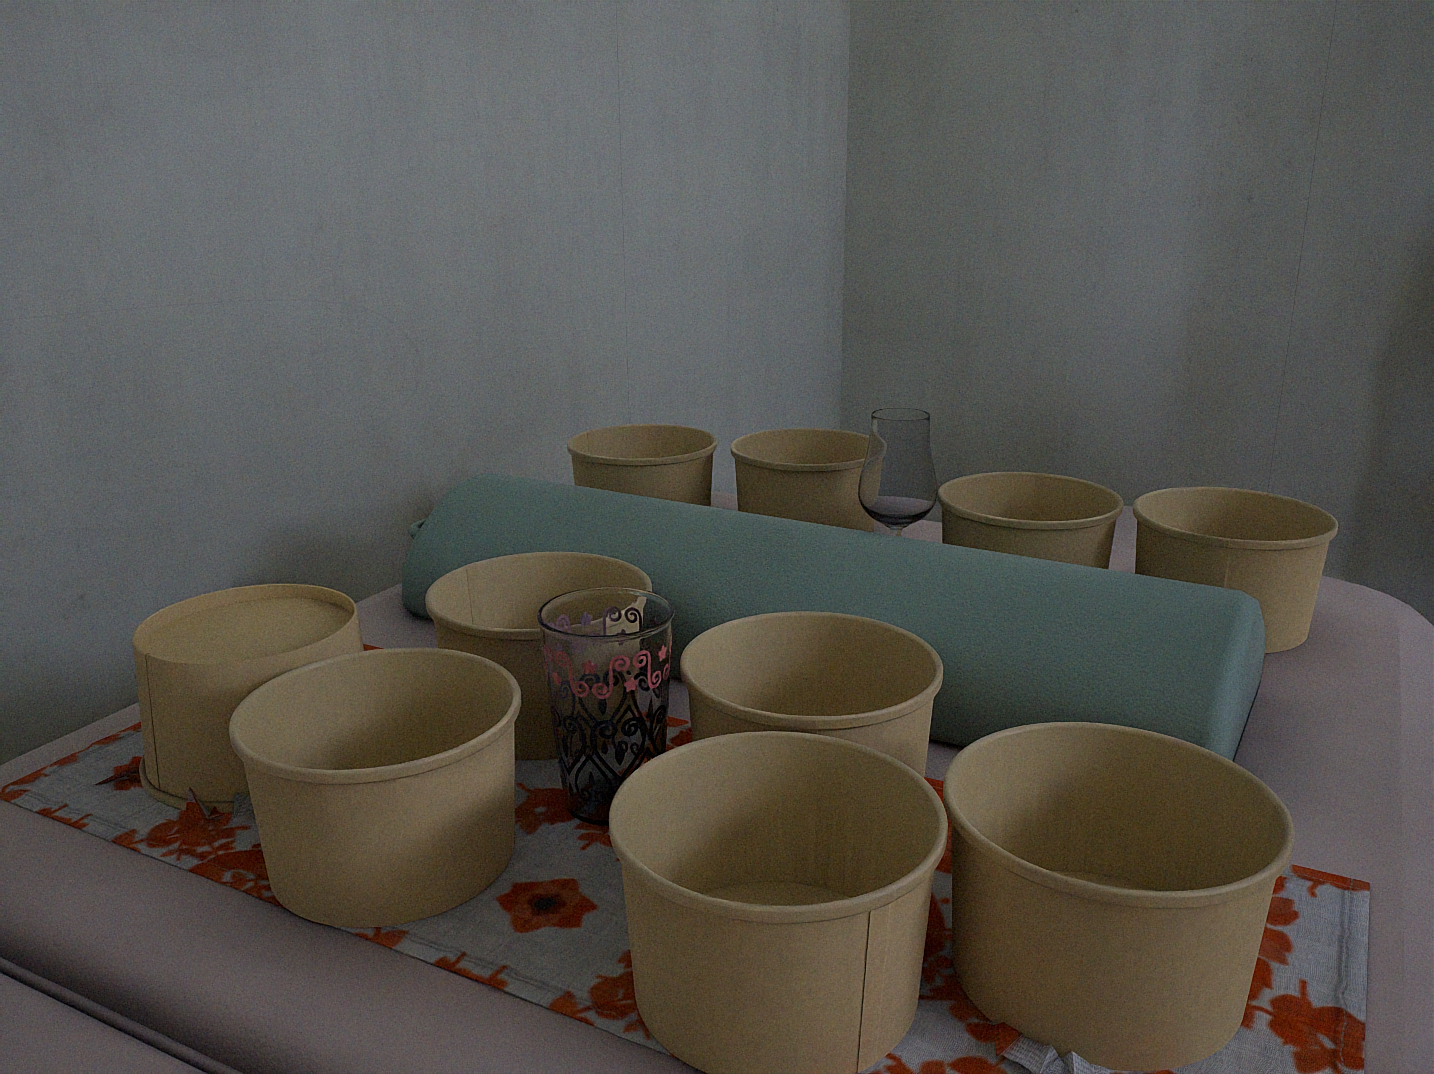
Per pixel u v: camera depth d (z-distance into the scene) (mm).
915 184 1793
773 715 482
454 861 475
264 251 895
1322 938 458
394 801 452
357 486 1014
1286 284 1599
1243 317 1635
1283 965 444
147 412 827
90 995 464
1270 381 1641
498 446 1176
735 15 1469
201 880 504
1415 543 1613
